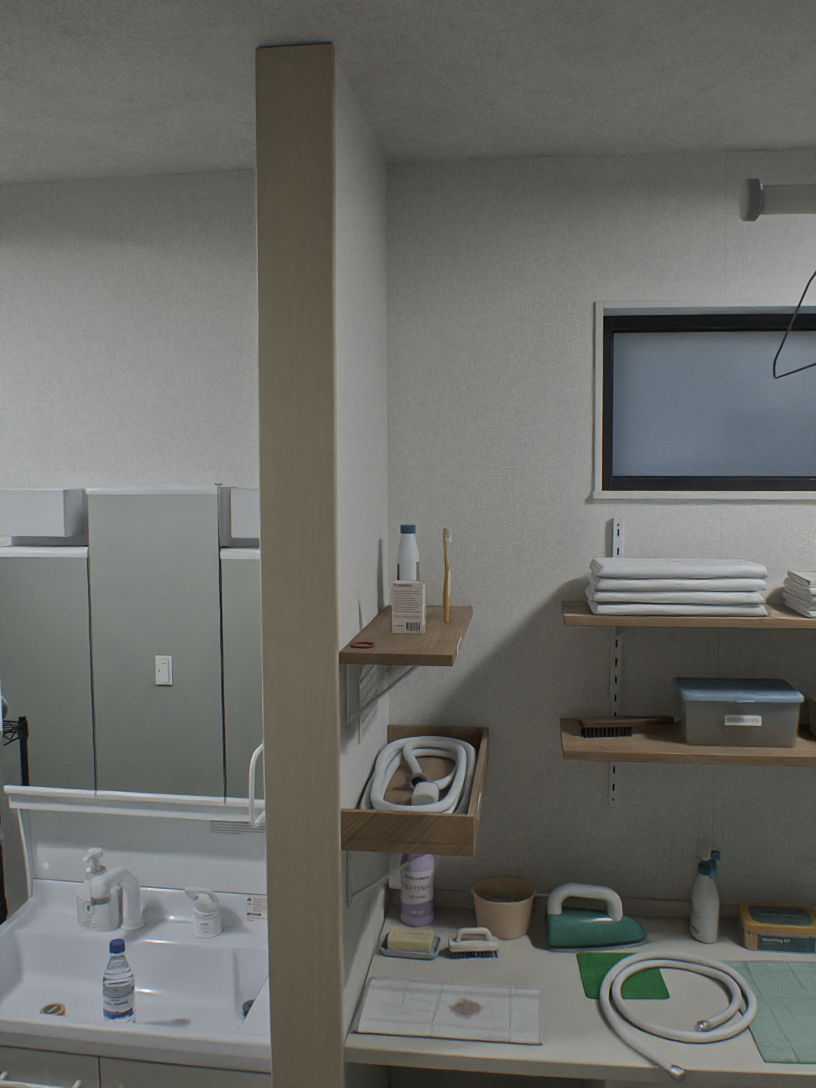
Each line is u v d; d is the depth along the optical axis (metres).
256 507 1.987
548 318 2.010
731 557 2.000
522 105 1.697
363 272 1.762
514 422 2.036
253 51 1.466
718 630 2.015
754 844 2.040
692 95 1.640
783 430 2.088
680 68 1.527
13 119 1.733
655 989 1.769
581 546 2.038
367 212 1.799
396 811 1.568
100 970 2.092
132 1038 1.719
